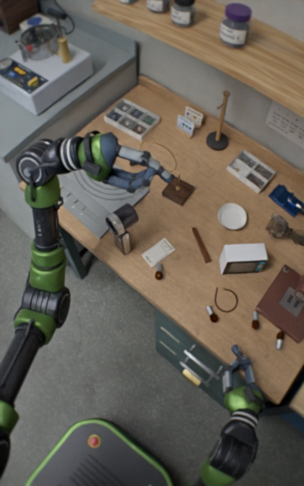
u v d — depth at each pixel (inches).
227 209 41.85
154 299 37.31
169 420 59.49
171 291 37.70
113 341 65.74
